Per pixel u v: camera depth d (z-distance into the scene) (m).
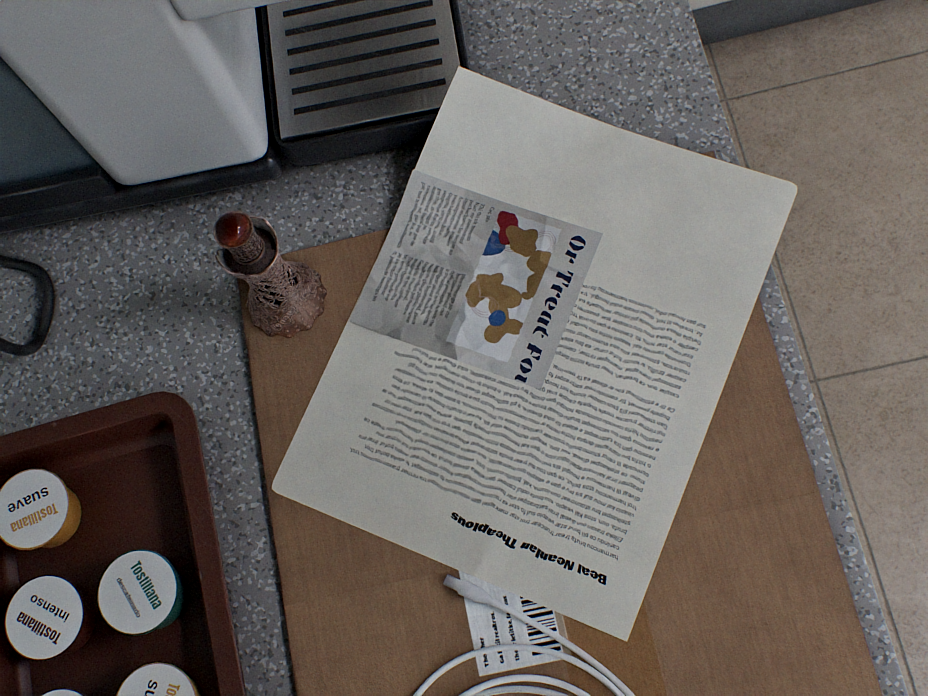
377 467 0.637
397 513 0.627
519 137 0.675
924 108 1.624
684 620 0.587
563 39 0.708
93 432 0.645
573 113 0.673
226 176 0.685
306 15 0.695
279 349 0.669
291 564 0.628
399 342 0.658
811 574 0.585
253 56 0.670
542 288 0.654
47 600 0.615
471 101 0.661
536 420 0.631
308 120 0.672
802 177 1.620
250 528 0.642
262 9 0.706
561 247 0.660
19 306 0.709
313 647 0.612
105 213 0.720
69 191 0.675
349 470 0.639
